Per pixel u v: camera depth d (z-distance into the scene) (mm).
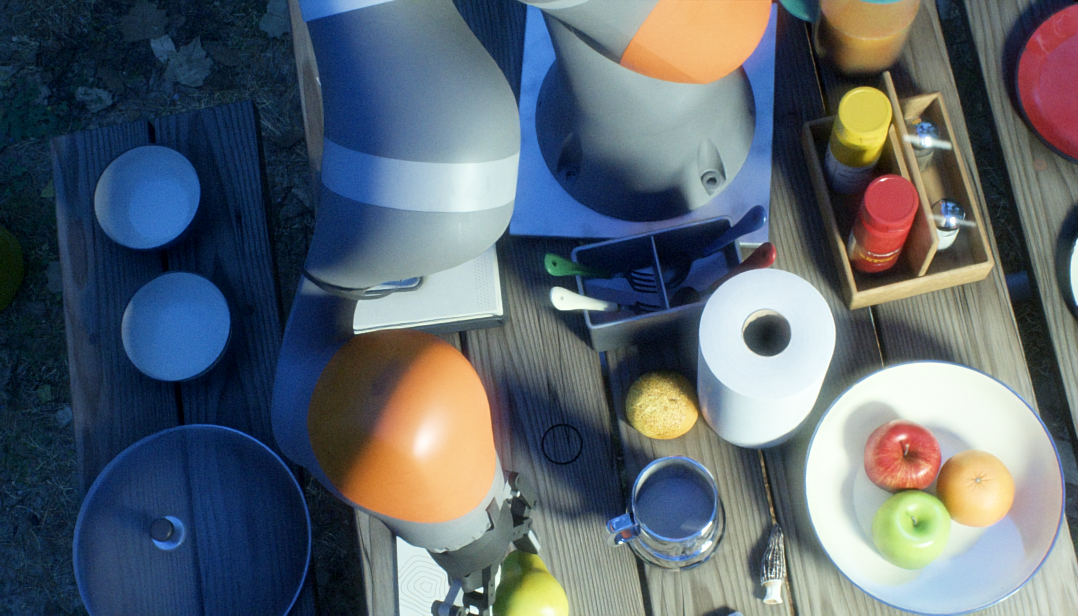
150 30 2754
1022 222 2072
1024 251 2080
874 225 1596
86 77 2744
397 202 1083
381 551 1724
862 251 1675
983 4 2154
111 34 2761
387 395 1119
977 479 1610
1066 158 2062
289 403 1192
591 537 1707
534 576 1407
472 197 1093
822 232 1771
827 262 1761
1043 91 2104
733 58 1422
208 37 2741
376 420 1117
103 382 2133
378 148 1076
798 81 1820
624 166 1699
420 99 1070
